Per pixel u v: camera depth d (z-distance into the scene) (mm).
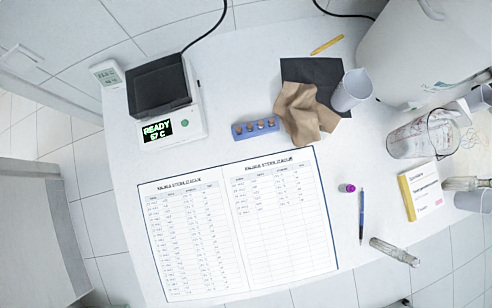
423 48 290
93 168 1404
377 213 495
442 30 235
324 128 470
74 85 506
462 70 274
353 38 523
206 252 482
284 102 498
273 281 478
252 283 477
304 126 447
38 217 1058
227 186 491
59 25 301
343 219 494
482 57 223
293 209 488
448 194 497
